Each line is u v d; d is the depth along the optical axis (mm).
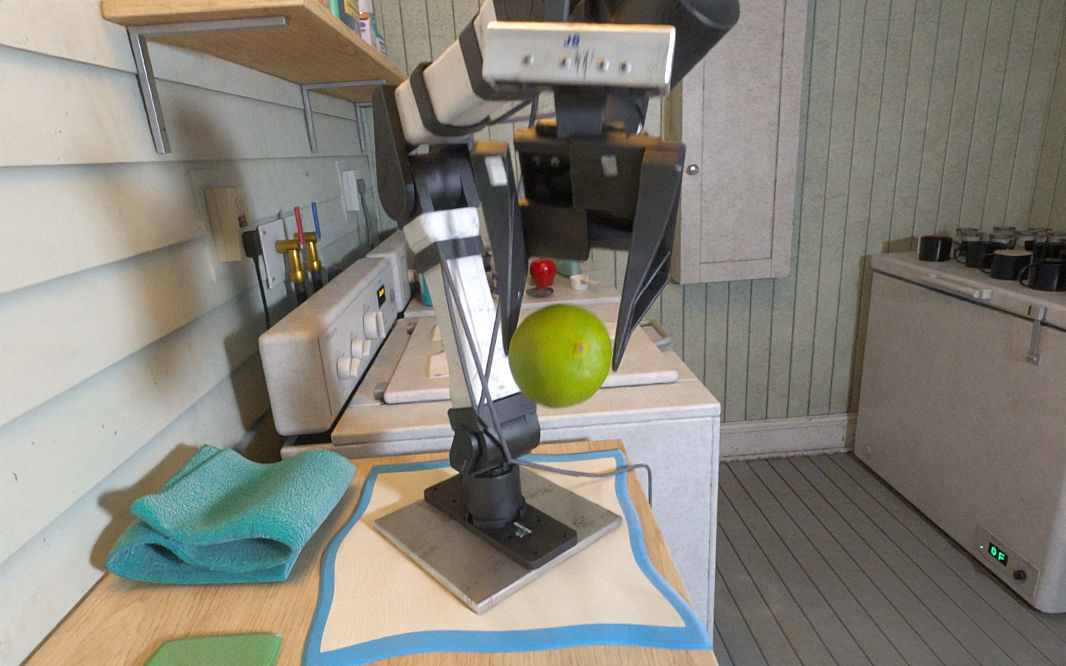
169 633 577
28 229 611
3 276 573
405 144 595
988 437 1811
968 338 1861
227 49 995
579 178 352
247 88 1176
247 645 548
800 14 2006
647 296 392
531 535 649
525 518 680
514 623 559
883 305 2271
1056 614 1708
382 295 1391
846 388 2577
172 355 855
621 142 326
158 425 801
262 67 1199
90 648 565
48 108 651
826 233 2377
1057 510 1597
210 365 954
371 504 768
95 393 694
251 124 1191
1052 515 1612
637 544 656
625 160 334
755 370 2537
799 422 2598
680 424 960
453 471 834
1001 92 2248
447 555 643
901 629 1694
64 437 639
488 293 635
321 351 923
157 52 870
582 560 638
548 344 338
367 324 1196
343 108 1916
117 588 645
